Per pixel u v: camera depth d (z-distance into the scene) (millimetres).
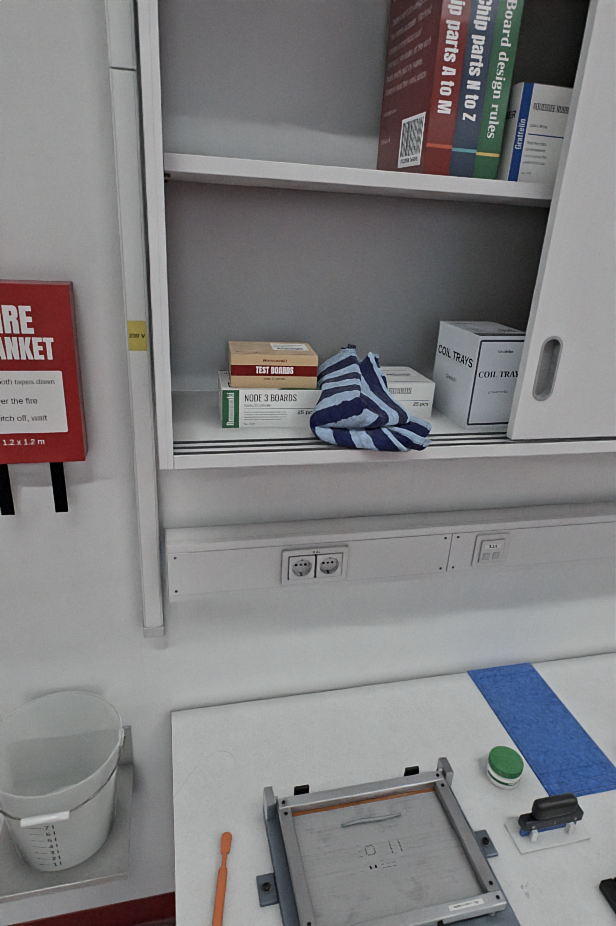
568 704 1452
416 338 1125
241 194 959
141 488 1095
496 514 1320
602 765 1285
